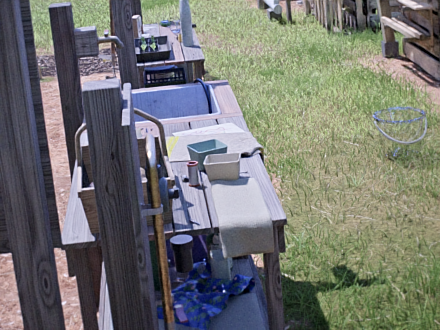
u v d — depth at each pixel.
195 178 2.920
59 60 3.842
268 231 2.582
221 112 3.751
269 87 7.445
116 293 2.286
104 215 2.238
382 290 3.882
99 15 11.906
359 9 9.553
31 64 2.122
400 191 5.068
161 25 7.248
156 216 2.136
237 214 2.641
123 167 2.215
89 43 3.837
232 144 3.304
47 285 2.150
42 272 2.141
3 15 2.002
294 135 6.304
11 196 2.094
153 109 4.223
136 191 2.068
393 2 9.487
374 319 3.613
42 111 2.149
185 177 2.975
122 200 2.233
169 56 6.026
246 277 3.425
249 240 2.587
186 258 2.454
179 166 3.135
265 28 10.188
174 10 11.792
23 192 2.095
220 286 3.432
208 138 3.401
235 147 3.268
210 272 3.627
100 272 4.066
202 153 3.034
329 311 3.741
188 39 6.374
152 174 2.112
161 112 4.229
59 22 3.807
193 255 4.202
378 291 3.883
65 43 3.828
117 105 2.180
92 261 4.051
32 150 2.074
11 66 2.028
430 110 6.464
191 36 6.377
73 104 3.888
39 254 2.131
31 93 2.124
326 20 9.485
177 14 11.634
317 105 6.968
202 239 4.186
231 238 2.577
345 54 8.421
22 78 2.036
